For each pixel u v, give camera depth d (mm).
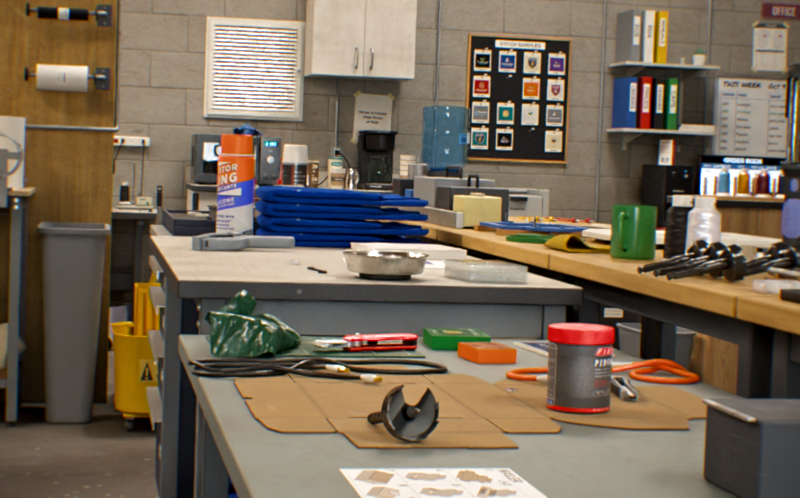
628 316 8784
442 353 2271
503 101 8956
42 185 6390
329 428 1585
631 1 9086
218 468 2347
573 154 9072
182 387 3807
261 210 3506
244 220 3445
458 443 1527
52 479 4958
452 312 2575
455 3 8878
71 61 6382
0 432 5743
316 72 8416
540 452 1511
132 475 5065
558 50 9002
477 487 1333
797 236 2591
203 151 8197
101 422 6034
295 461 1421
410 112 8865
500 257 3365
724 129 9234
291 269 2761
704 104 9199
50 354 5938
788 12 9280
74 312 5932
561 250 2982
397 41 8494
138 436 5765
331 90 8767
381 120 8832
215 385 1872
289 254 3190
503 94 8953
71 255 5906
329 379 1938
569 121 9055
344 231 3483
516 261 3237
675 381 2031
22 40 6339
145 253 8617
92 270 5930
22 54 6342
